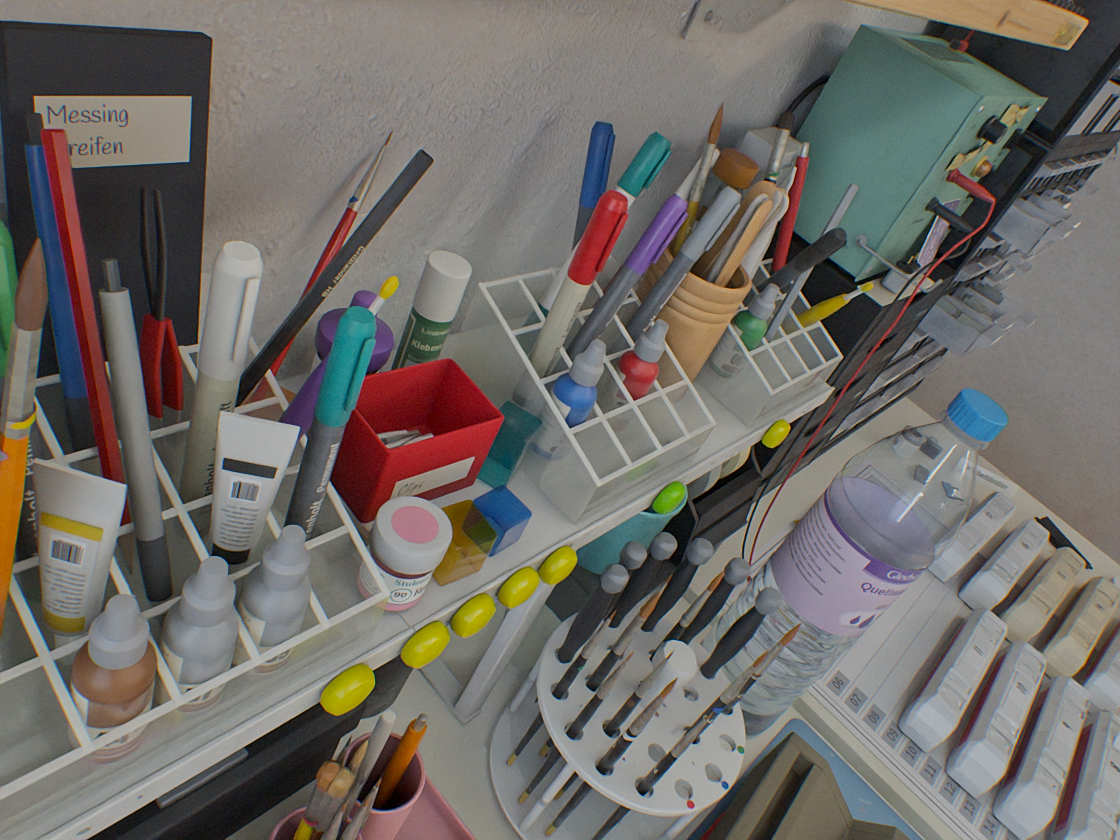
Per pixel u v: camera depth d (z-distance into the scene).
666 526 0.736
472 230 0.535
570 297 0.458
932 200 0.706
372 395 0.440
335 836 0.376
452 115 0.455
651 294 0.546
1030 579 1.006
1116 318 1.922
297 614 0.321
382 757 0.488
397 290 0.523
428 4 0.395
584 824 0.576
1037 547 0.999
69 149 0.307
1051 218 0.847
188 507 0.327
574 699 0.532
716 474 0.731
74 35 0.288
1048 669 0.887
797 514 0.935
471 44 0.430
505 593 0.431
